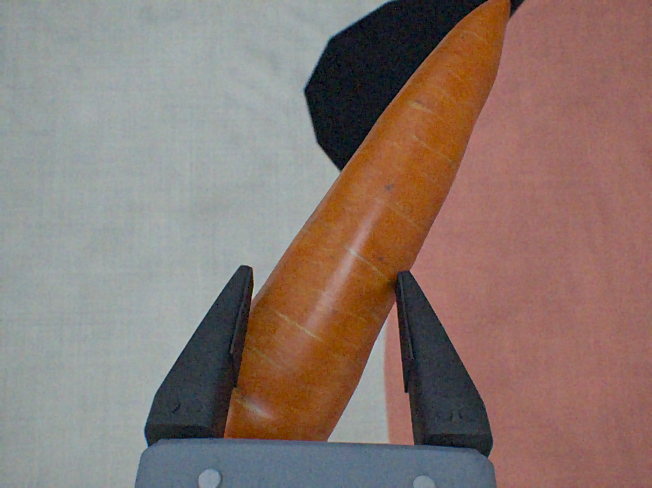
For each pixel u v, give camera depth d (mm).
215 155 356
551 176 371
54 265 338
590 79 384
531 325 356
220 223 350
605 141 378
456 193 365
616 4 394
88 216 344
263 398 196
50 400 327
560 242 365
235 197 353
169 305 340
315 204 356
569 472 344
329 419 206
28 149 347
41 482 320
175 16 367
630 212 372
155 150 353
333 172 360
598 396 352
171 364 335
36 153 347
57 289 336
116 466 324
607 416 351
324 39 373
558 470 344
